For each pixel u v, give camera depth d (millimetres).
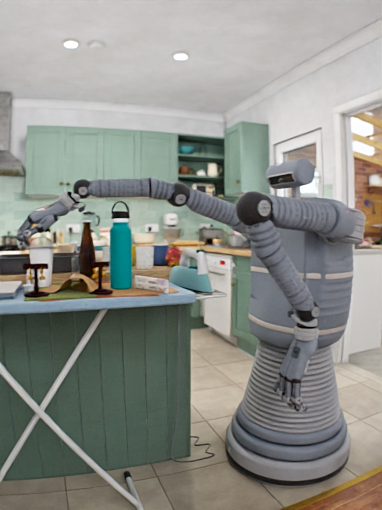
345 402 2094
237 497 1307
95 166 3690
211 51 2753
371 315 3049
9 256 1547
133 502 1230
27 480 1361
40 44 2498
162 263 1676
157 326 1528
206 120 4418
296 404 1189
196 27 2374
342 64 2534
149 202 4230
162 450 1567
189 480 1431
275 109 3459
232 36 2495
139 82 3399
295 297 1153
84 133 3629
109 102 3932
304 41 2496
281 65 2962
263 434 1424
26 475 1362
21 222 3763
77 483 1380
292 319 1407
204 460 1582
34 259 1182
